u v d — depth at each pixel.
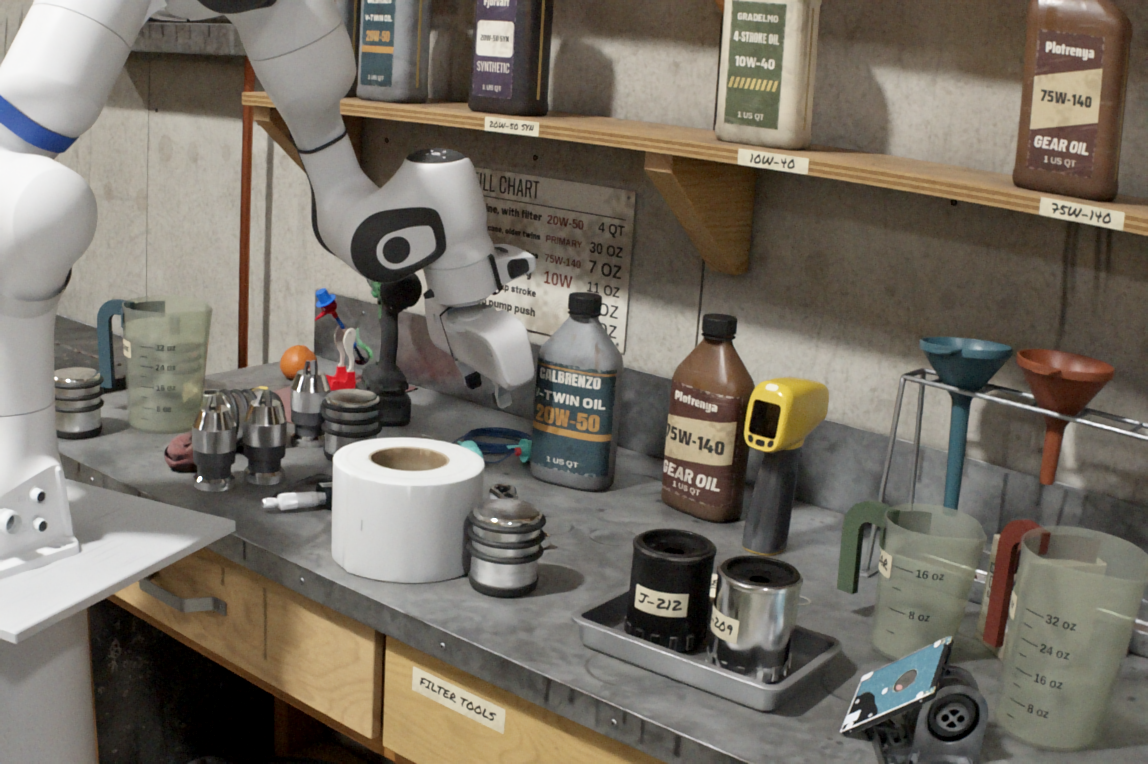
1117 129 1.196
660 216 1.757
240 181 2.334
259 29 1.409
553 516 1.588
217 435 1.589
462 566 1.402
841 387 1.621
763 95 1.441
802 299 1.637
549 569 1.434
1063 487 1.434
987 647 1.277
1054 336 1.420
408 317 2.100
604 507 1.626
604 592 1.382
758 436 1.459
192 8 1.326
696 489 1.594
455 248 1.600
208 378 2.097
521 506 1.371
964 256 1.479
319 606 1.427
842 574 1.332
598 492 1.677
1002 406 1.478
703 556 1.215
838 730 1.115
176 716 2.296
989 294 1.466
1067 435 1.428
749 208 1.648
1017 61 1.387
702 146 1.453
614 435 1.668
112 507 1.458
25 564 1.277
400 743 1.377
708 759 1.090
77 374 1.767
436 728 1.335
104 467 1.671
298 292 2.277
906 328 1.546
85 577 1.274
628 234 1.792
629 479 1.731
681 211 1.582
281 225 2.278
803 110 1.438
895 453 1.577
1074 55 1.192
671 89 1.709
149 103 2.483
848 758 1.070
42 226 1.175
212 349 2.470
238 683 2.385
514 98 1.672
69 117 1.262
